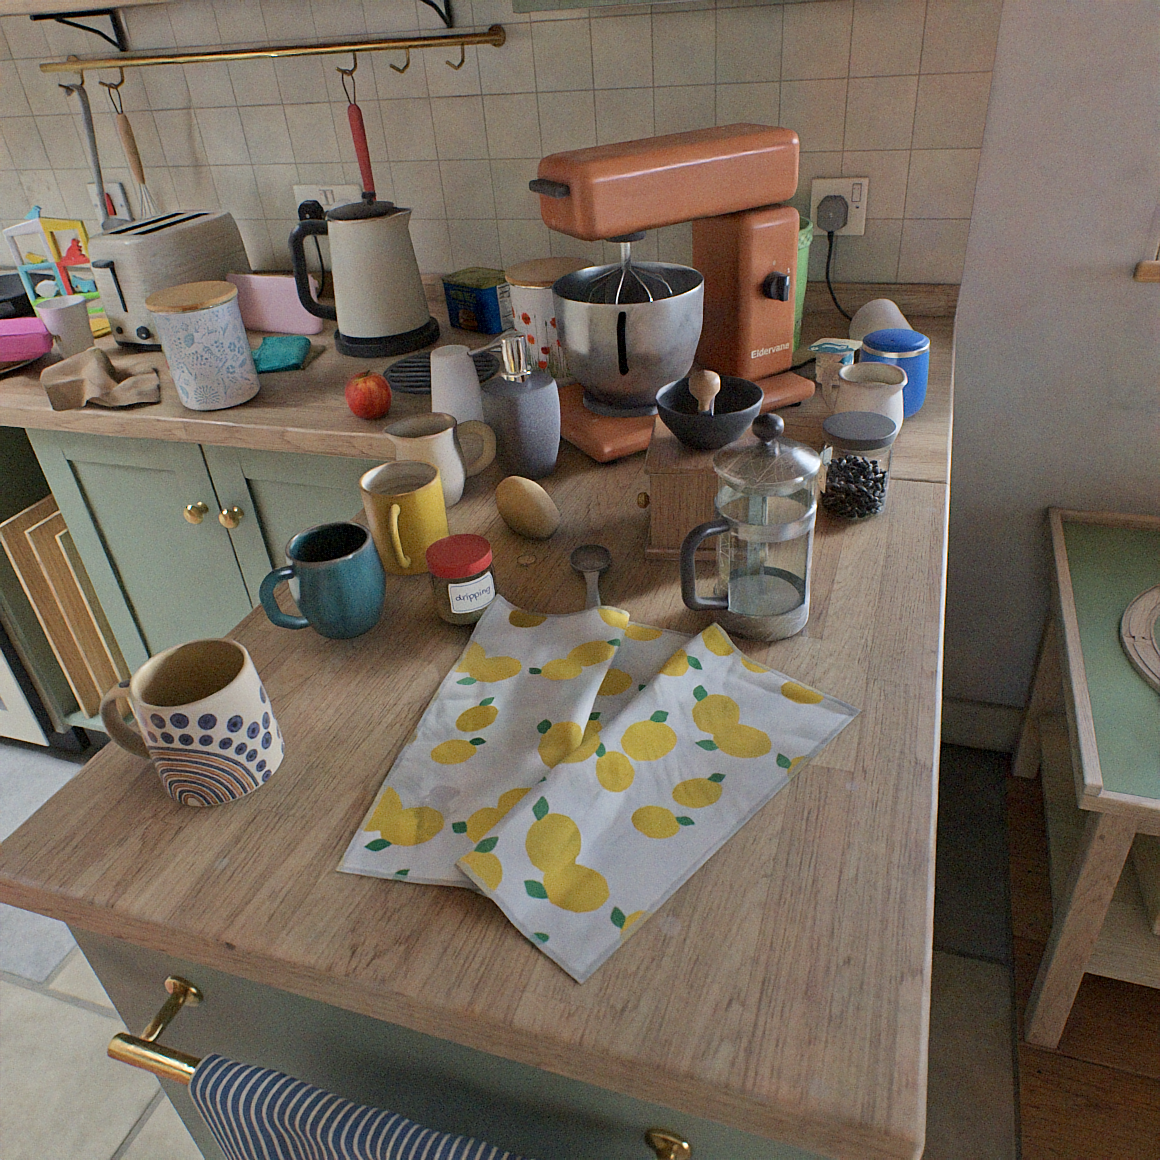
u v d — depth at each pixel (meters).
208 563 1.573
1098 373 1.496
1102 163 1.344
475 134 1.606
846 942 0.565
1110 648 1.322
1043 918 1.600
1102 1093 1.351
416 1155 0.582
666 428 0.965
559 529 1.016
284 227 1.827
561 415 1.196
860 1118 0.479
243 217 1.845
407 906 0.611
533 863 0.620
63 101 1.837
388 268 1.489
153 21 1.687
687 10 1.401
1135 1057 1.391
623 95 1.494
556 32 1.476
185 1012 0.732
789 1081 0.498
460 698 0.784
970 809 1.814
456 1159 0.580
